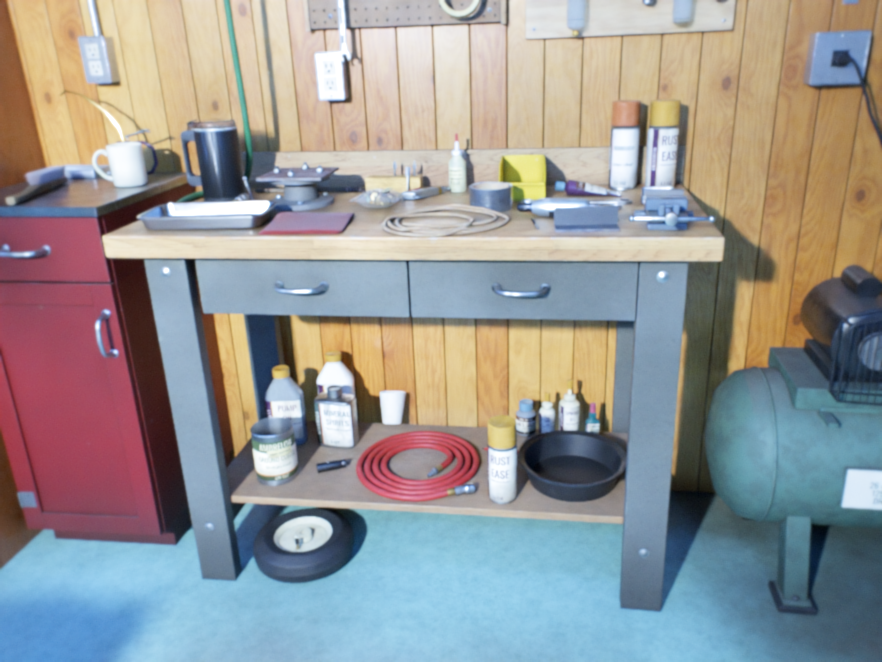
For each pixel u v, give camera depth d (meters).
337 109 1.911
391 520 2.074
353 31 1.838
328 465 1.895
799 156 1.797
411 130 1.903
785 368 1.714
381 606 1.761
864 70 1.663
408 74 1.856
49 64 1.977
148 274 1.594
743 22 1.713
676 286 1.441
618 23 1.730
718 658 1.587
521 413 2.025
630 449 1.579
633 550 1.666
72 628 1.738
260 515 2.119
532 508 1.726
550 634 1.662
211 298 1.593
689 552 1.907
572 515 1.701
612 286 1.459
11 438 1.866
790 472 1.625
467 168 1.895
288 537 1.925
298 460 1.962
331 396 1.971
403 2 1.773
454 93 1.856
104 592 1.847
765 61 1.735
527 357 2.079
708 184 1.848
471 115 1.880
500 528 2.023
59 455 1.874
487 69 1.825
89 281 1.679
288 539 1.917
